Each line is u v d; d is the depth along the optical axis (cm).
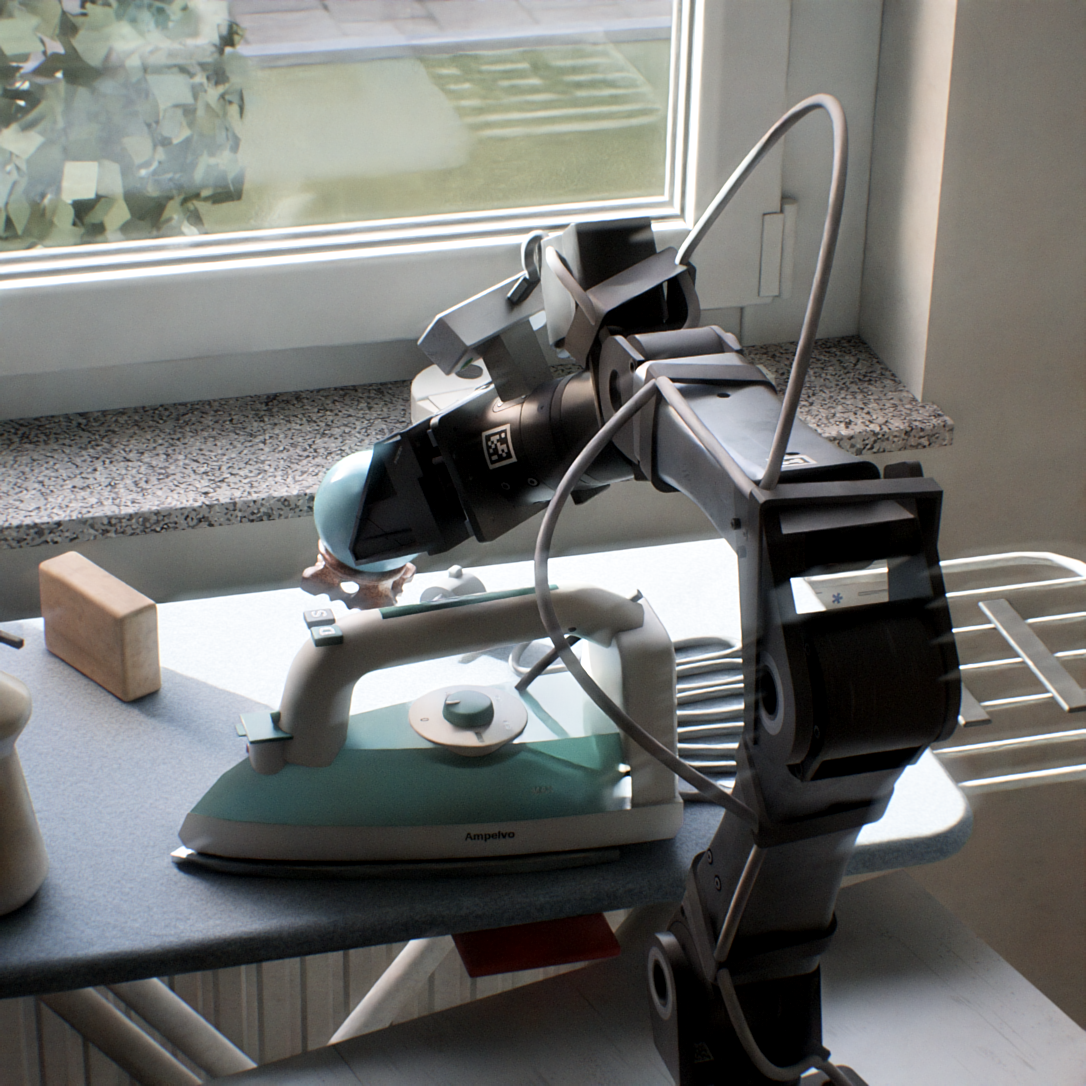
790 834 135.9
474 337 158.6
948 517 237.8
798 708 127.4
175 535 219.4
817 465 132.5
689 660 187.4
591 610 165.6
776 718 129.7
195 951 161.1
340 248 226.8
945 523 238.0
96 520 212.6
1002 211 226.1
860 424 228.3
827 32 229.6
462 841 166.3
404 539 166.4
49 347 221.8
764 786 135.8
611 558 200.2
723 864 142.7
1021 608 244.1
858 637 128.8
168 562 220.3
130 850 168.6
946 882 255.5
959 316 229.4
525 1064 163.5
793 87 231.0
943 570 202.3
